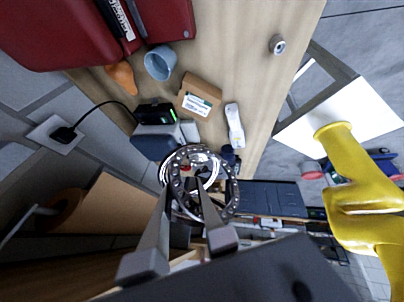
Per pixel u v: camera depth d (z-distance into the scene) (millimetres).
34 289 178
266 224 2659
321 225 4568
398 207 304
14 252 266
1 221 250
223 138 597
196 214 108
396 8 749
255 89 384
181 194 110
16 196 267
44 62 218
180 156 137
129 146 568
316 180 2860
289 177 2872
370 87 354
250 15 257
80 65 221
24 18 171
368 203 336
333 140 450
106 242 466
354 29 838
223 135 579
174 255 506
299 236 58
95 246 428
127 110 510
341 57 968
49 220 265
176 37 265
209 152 179
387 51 913
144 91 429
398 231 266
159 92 426
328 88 404
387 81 1072
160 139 440
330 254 4357
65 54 204
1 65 248
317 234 4430
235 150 671
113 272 269
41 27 177
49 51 202
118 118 487
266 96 399
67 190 305
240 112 461
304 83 1153
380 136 1586
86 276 236
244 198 2879
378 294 2227
